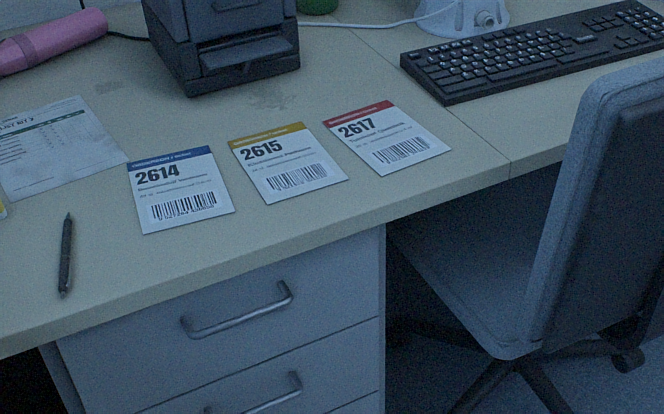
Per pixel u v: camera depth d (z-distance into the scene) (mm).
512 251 1160
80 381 794
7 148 932
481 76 1006
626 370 1494
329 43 1142
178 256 756
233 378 909
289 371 953
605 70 1041
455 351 1581
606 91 701
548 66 1021
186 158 896
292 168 871
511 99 986
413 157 880
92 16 1142
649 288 974
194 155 901
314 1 1210
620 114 699
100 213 819
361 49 1122
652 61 731
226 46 994
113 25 1227
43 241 783
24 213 824
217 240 774
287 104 997
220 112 986
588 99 712
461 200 1262
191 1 935
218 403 924
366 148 899
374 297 947
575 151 752
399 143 906
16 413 1494
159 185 853
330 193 833
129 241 778
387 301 1708
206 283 755
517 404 1467
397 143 906
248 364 907
